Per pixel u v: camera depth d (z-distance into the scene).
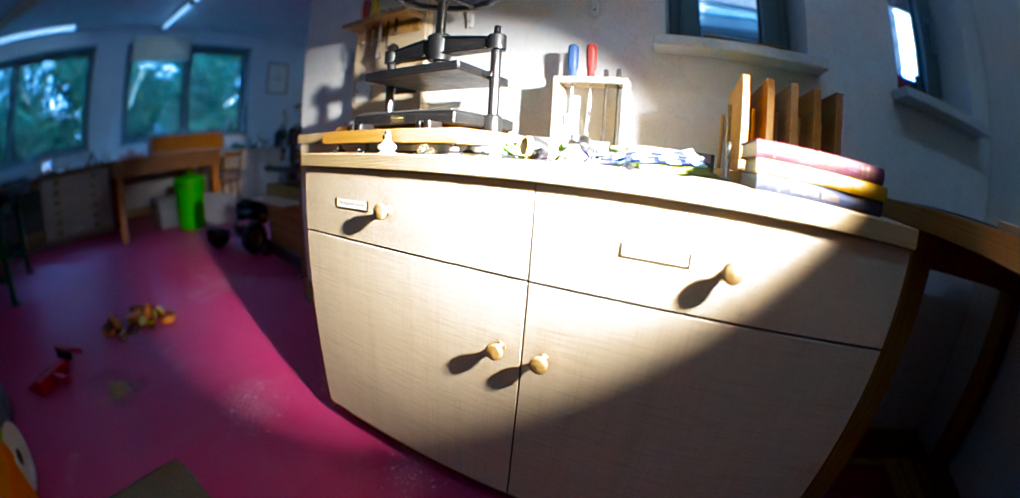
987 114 0.286
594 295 0.552
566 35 0.963
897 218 0.446
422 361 0.748
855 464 0.521
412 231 0.685
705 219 0.445
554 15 0.963
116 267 1.850
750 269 0.426
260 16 3.636
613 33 0.900
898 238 0.292
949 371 0.470
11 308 0.770
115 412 0.686
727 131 0.628
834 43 0.597
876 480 0.556
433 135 0.676
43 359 0.661
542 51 1.008
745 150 0.498
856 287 0.346
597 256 0.529
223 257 2.370
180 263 2.135
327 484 0.757
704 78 0.816
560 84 0.921
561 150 0.682
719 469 0.487
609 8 0.885
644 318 0.512
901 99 0.496
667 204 0.466
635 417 0.547
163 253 2.302
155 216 3.711
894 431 0.611
